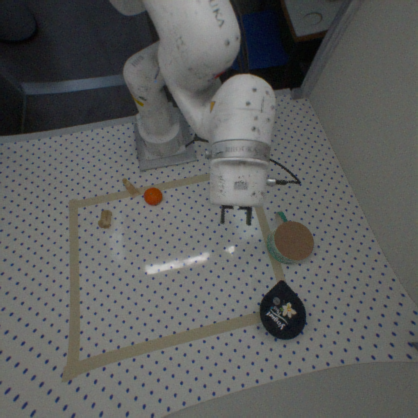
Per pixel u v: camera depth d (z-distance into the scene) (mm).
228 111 262
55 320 567
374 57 543
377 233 623
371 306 574
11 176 702
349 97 622
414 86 479
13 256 620
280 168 708
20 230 645
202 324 561
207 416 459
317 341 548
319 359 536
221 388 518
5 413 522
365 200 640
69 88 1895
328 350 542
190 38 234
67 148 736
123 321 564
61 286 593
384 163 558
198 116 320
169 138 647
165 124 616
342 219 651
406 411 419
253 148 260
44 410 518
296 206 665
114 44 2075
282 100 800
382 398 438
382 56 527
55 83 1912
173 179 697
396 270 594
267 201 671
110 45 2070
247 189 272
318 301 578
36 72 1949
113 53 2037
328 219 651
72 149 735
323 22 1053
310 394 454
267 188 685
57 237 637
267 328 504
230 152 262
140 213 660
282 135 750
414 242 533
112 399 515
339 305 574
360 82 581
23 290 591
